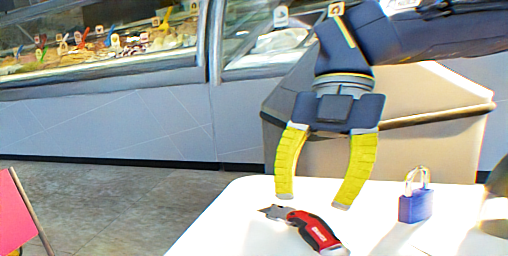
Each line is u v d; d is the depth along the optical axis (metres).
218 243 0.607
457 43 0.608
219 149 2.469
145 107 2.659
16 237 1.026
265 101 1.513
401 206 0.560
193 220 2.096
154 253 1.895
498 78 1.728
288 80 1.451
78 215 2.427
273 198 0.695
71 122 3.099
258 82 2.192
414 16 0.578
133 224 2.186
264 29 2.745
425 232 0.542
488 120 1.780
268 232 0.607
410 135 1.210
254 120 2.281
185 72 2.398
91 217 2.366
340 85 0.564
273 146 1.497
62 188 2.884
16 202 1.041
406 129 1.205
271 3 2.972
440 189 0.625
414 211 0.556
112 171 2.984
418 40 0.582
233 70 2.242
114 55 3.071
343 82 0.569
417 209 0.556
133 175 2.825
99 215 2.368
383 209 0.602
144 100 2.643
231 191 0.750
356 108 0.560
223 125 2.396
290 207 0.620
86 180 2.928
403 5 2.189
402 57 0.600
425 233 0.540
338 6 2.322
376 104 0.550
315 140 1.236
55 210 2.563
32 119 3.349
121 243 2.034
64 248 2.106
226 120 2.374
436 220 0.561
